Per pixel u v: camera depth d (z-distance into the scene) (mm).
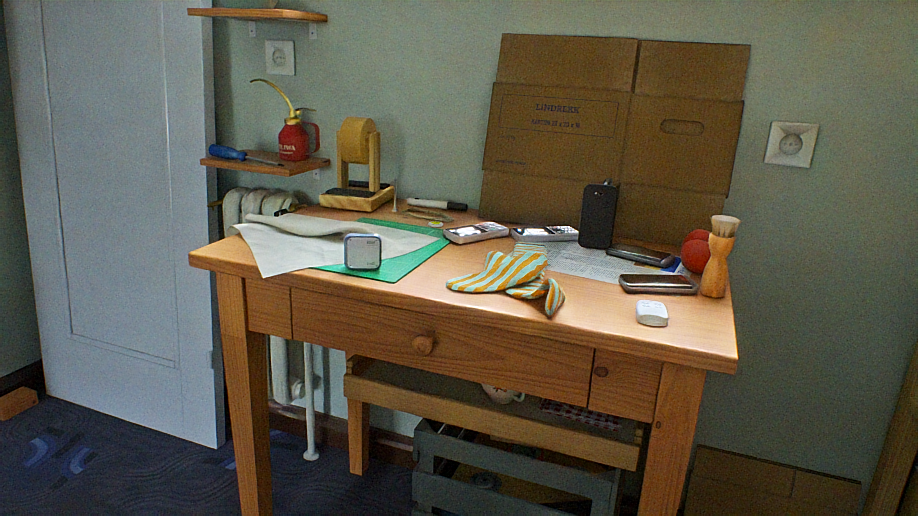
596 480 946
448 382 1146
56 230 1758
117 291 1739
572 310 871
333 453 1737
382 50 1387
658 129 1182
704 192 1164
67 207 1736
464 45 1318
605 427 1025
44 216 1764
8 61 1741
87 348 1824
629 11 1185
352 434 1620
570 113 1234
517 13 1260
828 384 1250
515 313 853
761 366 1288
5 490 1532
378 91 1420
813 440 1293
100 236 1715
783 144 1152
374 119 1444
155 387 1757
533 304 886
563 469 963
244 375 1109
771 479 1323
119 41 1540
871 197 1128
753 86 1146
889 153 1098
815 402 1269
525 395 1115
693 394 819
